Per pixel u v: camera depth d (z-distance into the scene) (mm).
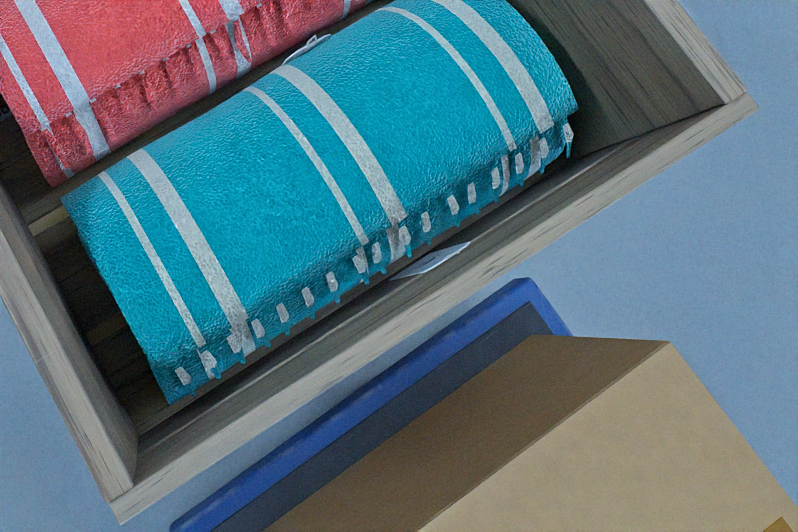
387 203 515
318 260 508
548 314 964
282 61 677
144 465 467
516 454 683
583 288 1132
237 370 615
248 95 566
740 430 1086
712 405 688
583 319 1122
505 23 541
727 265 1140
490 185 551
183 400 610
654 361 697
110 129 558
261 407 433
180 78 569
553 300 1128
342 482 886
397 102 526
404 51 544
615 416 686
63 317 529
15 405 1096
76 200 544
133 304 494
